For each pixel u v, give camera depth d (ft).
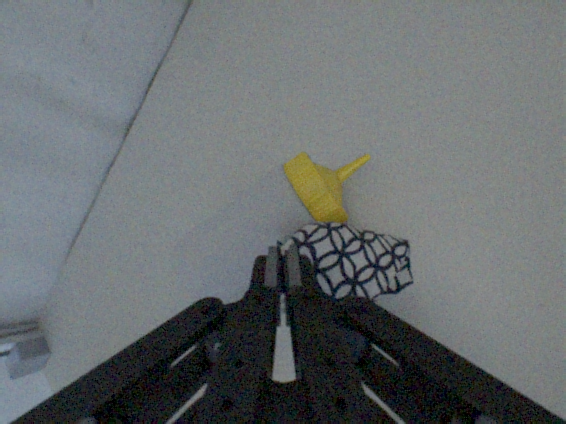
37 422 0.165
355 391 0.166
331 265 0.472
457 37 0.684
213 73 1.104
